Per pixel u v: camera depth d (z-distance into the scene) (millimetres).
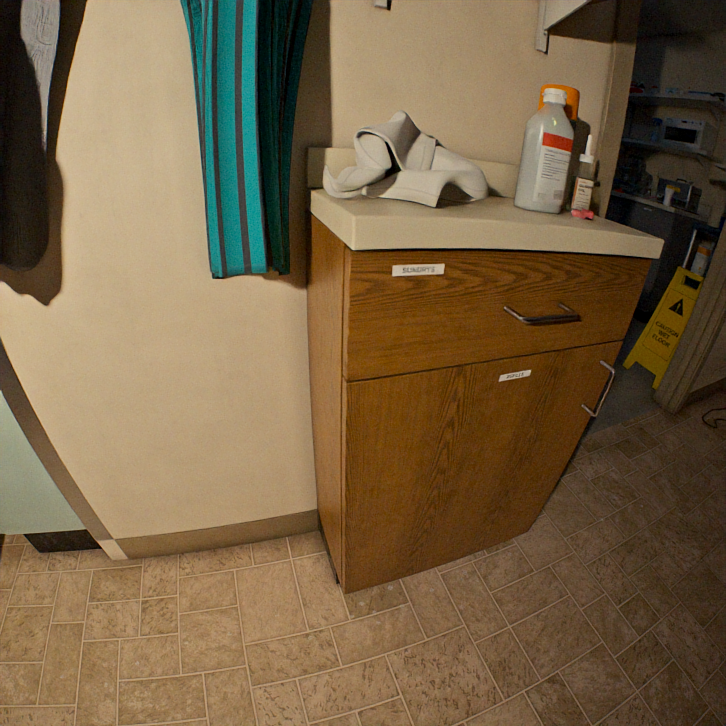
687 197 1973
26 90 295
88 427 589
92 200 416
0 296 420
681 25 1679
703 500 1030
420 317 402
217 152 353
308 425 760
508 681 624
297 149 483
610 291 488
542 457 668
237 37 301
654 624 691
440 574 867
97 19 294
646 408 1514
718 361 1444
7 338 454
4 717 400
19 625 573
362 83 456
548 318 417
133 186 430
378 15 404
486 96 515
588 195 532
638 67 2262
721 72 1648
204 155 369
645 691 553
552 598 794
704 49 1689
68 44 296
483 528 750
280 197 457
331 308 435
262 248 419
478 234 357
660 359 1634
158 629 668
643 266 487
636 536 936
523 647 691
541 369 522
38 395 521
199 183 462
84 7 279
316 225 465
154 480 704
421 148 420
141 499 719
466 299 410
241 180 380
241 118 346
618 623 711
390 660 675
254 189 384
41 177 365
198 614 720
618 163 2788
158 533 791
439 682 632
